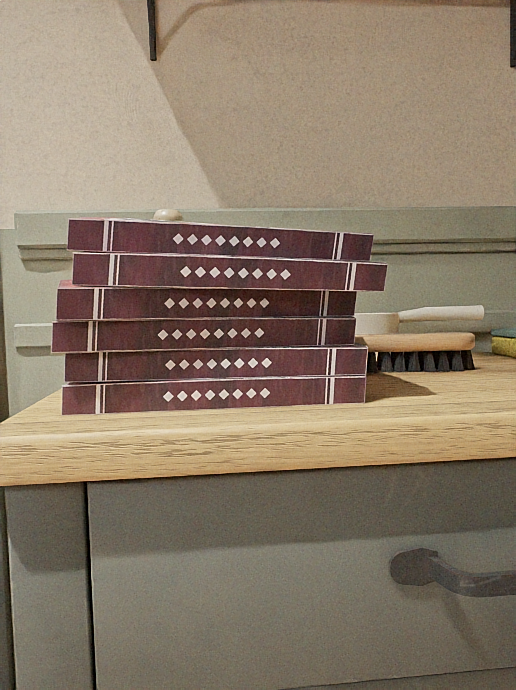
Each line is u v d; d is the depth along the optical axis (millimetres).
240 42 705
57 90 686
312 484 342
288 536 342
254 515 339
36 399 705
